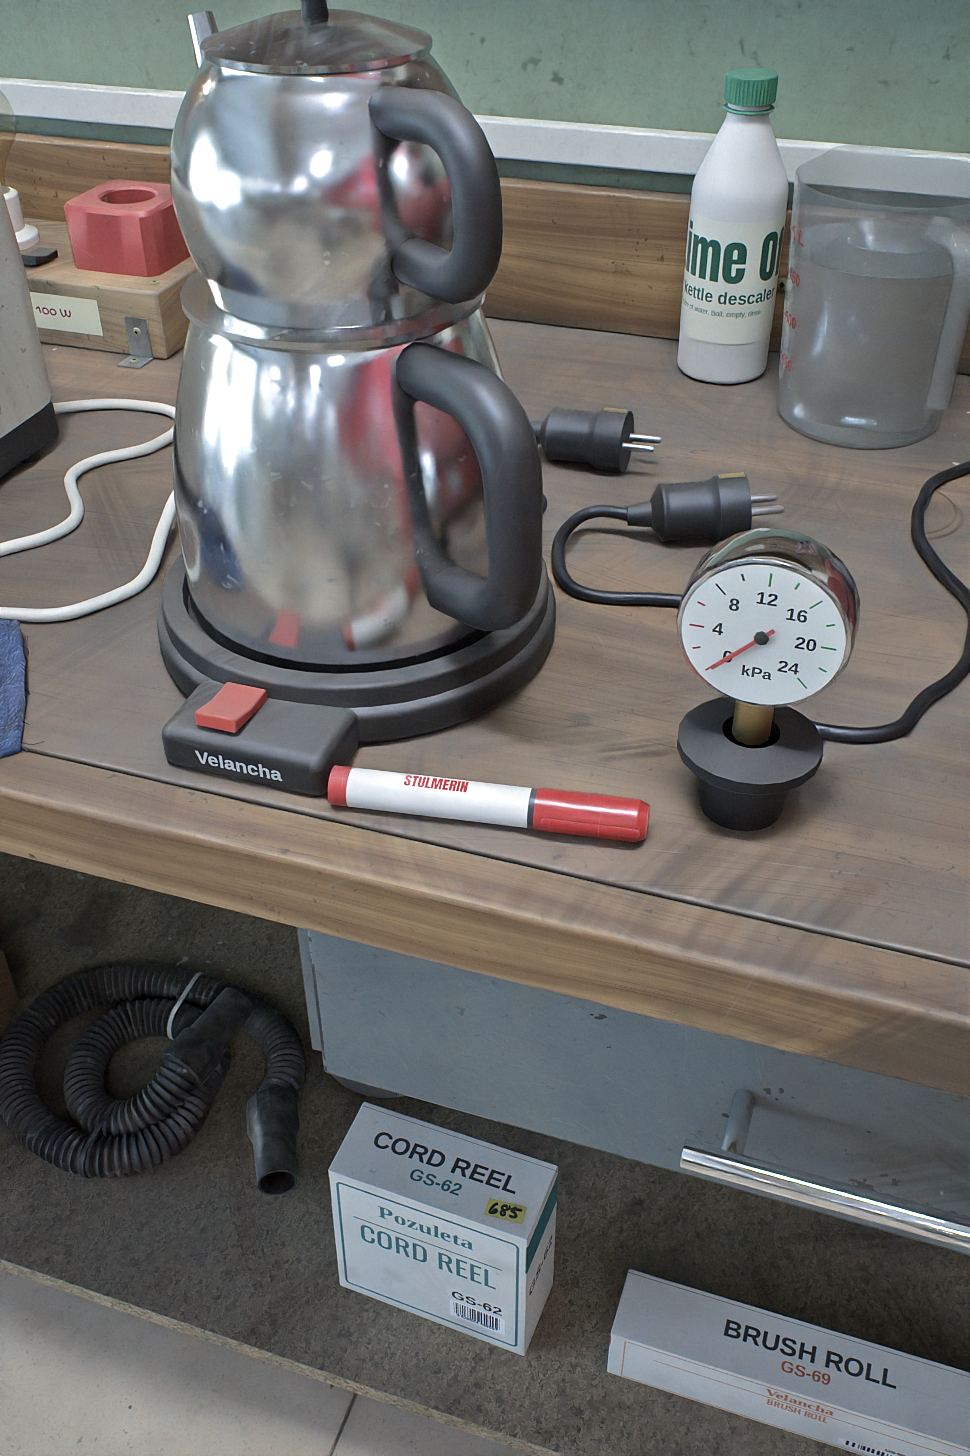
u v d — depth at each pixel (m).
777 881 0.546
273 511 0.569
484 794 0.565
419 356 0.540
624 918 0.530
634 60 0.917
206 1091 1.292
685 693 0.648
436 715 0.615
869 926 0.526
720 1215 1.215
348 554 0.575
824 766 0.604
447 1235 1.048
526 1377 1.099
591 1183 1.242
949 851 0.559
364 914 0.563
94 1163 1.230
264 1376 1.283
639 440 0.827
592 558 0.749
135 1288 1.163
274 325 0.546
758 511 0.745
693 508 0.741
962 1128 0.569
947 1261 1.178
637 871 0.551
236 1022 1.300
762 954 0.515
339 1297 1.155
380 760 0.609
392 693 0.605
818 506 0.795
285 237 0.512
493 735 0.623
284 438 0.554
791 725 0.564
